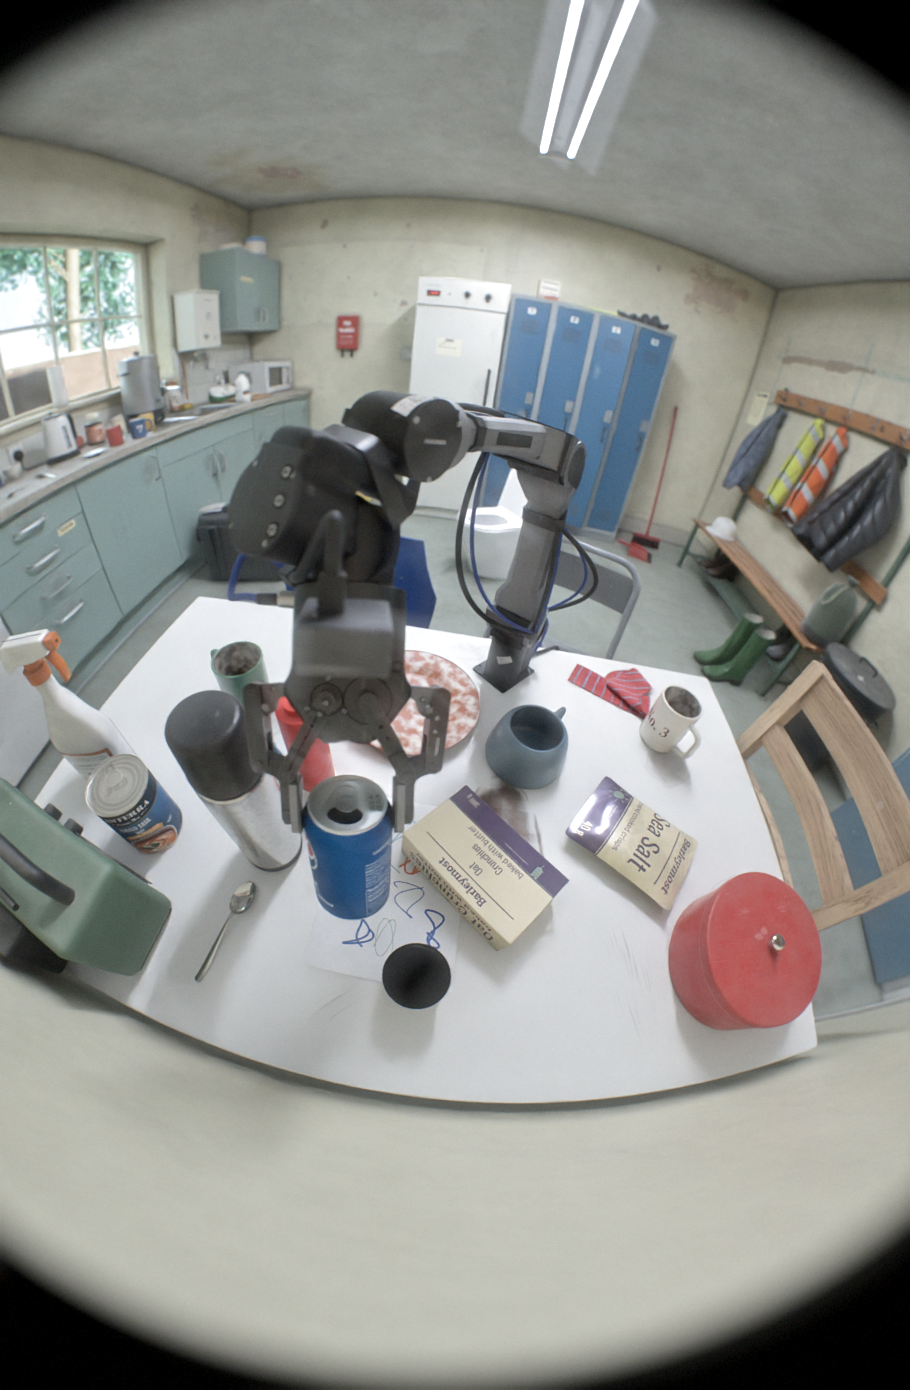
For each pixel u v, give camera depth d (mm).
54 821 287
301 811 253
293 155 1108
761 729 618
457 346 2164
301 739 239
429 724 263
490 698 688
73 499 1149
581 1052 301
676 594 2642
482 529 2130
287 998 324
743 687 1936
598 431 2509
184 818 458
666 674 789
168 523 1793
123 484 1402
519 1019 331
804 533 1617
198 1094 162
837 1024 376
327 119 809
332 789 268
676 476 3033
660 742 612
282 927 382
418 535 2798
